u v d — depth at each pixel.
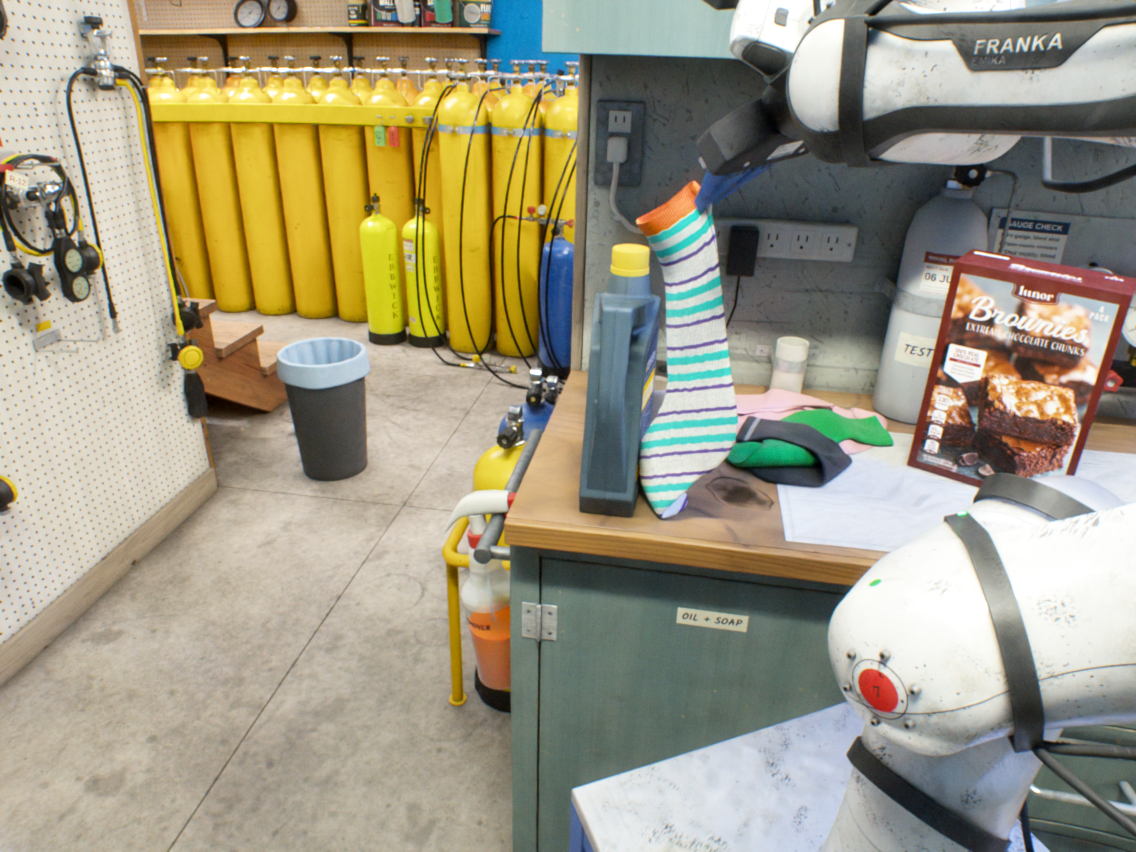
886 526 0.899
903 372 1.138
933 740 0.377
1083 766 0.938
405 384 3.541
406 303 4.248
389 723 1.748
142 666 1.875
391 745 1.692
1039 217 1.107
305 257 4.205
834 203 1.152
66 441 1.955
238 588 2.169
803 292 1.215
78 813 1.499
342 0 4.134
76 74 1.809
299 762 1.640
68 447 1.964
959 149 0.488
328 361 2.781
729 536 0.872
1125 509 0.367
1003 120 0.381
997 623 0.361
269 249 4.236
